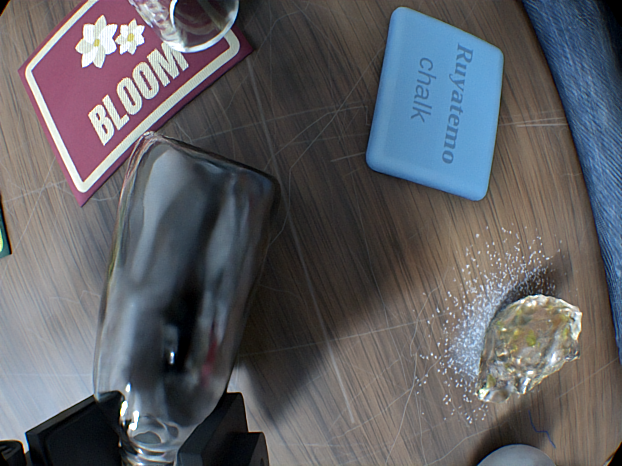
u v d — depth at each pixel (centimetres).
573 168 10.8
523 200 10.8
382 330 11.1
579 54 8.6
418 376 11.3
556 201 10.9
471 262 11.0
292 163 10.3
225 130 10.1
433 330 11.2
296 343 11.0
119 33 9.4
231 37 9.6
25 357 10.5
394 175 10.0
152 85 9.7
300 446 11.4
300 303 10.8
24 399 10.7
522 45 10.2
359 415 11.4
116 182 10.1
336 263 10.7
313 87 10.1
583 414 12.3
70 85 9.4
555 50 9.1
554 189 10.9
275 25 9.8
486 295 11.1
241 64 9.9
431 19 9.1
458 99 9.4
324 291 10.8
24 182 9.8
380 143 9.5
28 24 9.1
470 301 11.1
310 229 10.6
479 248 10.9
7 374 10.6
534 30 10.2
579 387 12.1
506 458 10.1
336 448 11.5
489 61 9.3
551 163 10.8
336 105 10.2
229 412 8.3
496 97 9.5
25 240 10.0
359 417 11.4
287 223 10.5
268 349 10.9
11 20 9.0
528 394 11.8
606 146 9.0
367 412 11.4
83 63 9.4
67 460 6.7
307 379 11.1
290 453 11.4
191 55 9.6
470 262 11.0
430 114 9.5
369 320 11.0
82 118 9.6
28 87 9.3
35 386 10.7
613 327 11.8
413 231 10.7
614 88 8.6
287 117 10.2
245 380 11.0
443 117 9.5
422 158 9.6
